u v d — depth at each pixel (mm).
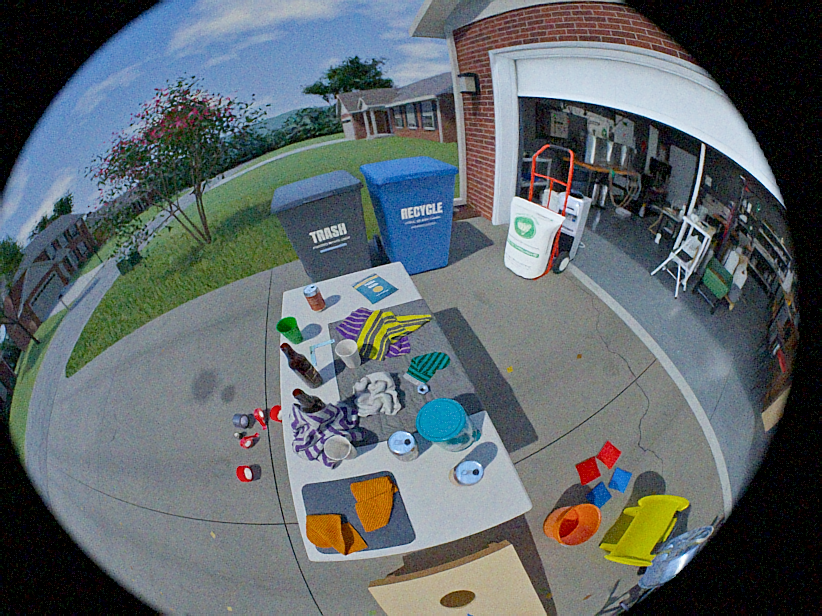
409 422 667
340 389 773
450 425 481
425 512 466
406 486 528
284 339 962
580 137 2330
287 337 884
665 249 2243
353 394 755
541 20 530
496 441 584
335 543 398
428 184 1656
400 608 378
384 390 738
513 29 831
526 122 2435
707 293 1316
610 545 401
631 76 476
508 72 1444
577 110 2262
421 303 1013
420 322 922
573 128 2542
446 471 546
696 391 879
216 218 5563
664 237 2253
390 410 680
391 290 1082
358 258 1990
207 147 2591
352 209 1654
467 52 1526
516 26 774
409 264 2208
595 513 578
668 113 439
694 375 978
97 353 2556
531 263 1943
